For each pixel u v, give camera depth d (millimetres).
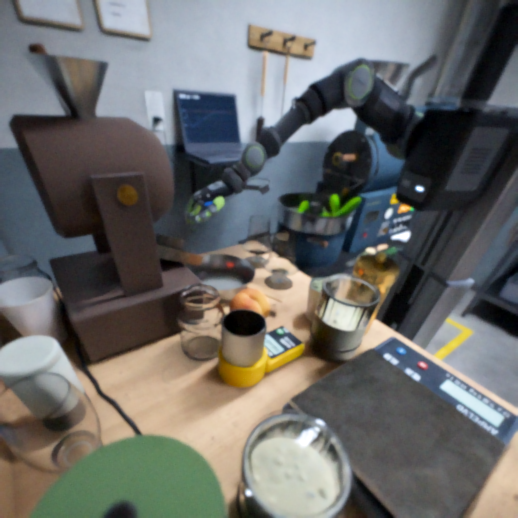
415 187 732
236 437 400
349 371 434
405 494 302
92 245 1229
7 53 801
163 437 213
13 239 1053
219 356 452
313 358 531
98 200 362
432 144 671
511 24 537
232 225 1611
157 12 933
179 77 1069
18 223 1034
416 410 387
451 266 852
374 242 1732
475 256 825
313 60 1338
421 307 974
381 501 302
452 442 353
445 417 381
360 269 503
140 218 406
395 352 498
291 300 677
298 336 577
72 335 535
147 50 972
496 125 608
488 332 2052
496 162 670
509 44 553
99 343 460
